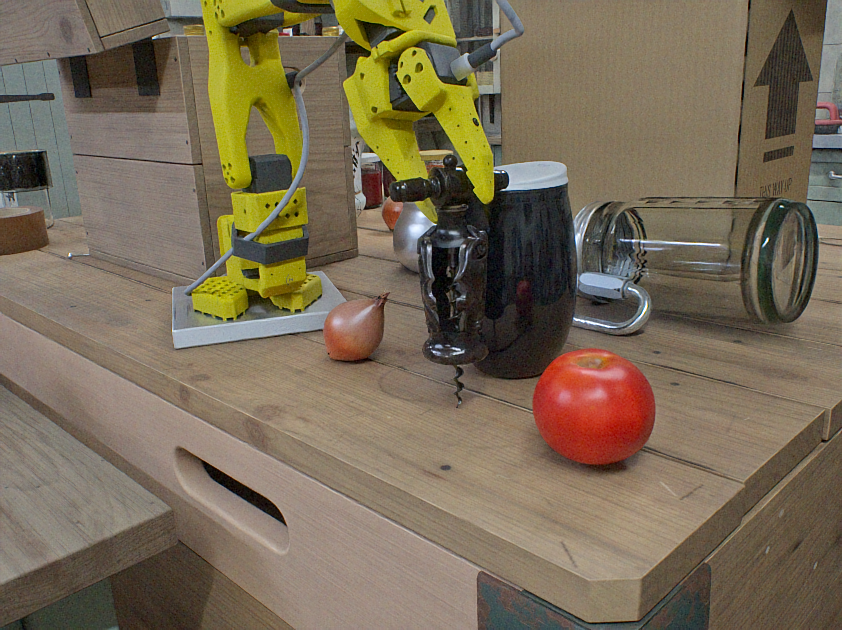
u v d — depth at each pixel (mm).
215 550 574
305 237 612
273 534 522
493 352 509
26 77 3577
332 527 448
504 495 381
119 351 618
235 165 575
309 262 861
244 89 575
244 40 594
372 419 473
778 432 433
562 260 493
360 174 1105
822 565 508
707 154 707
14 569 446
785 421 446
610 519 357
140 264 878
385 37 443
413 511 389
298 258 619
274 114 595
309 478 455
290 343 618
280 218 597
